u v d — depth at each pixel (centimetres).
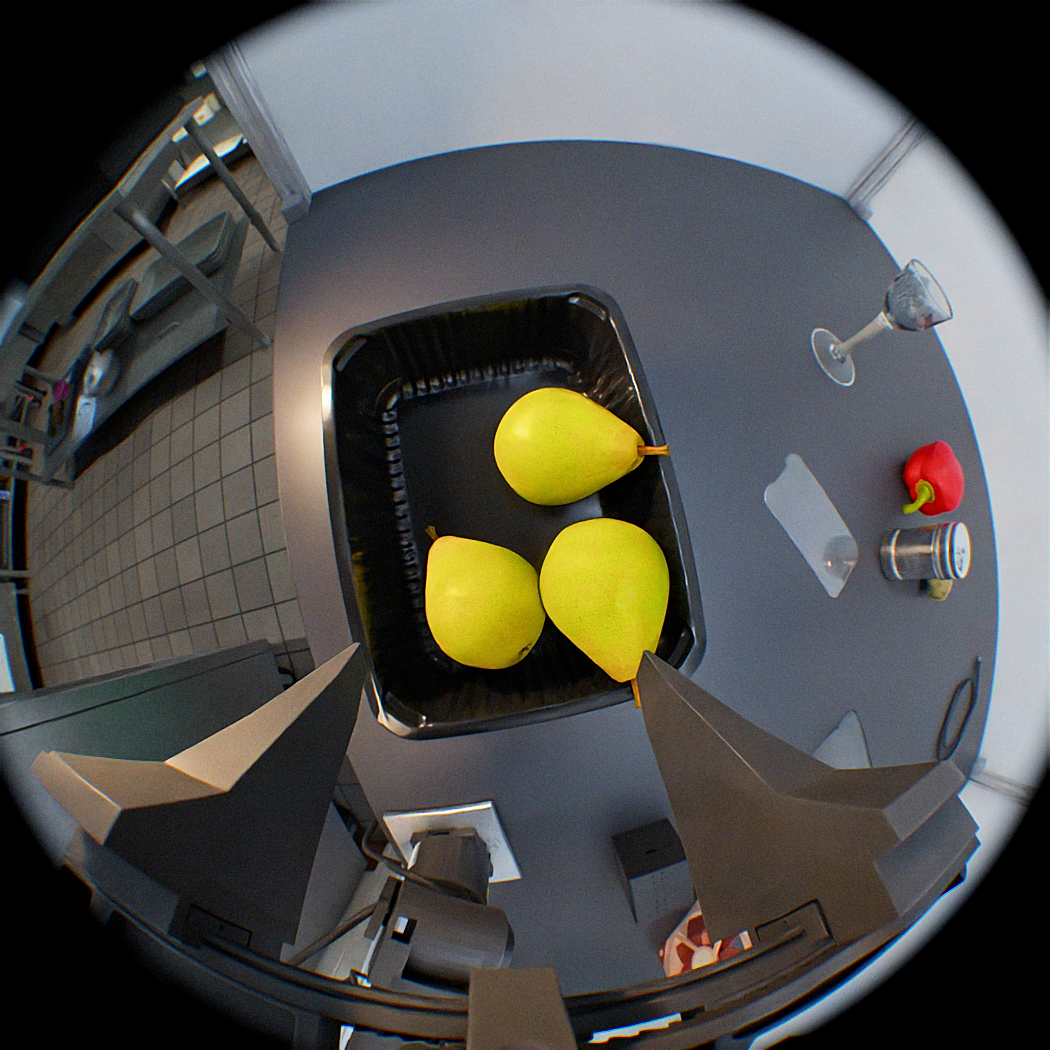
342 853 72.4
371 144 23.8
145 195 33.1
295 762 5.5
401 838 22.2
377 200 27.5
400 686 19.5
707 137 26.7
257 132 14.5
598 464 18.7
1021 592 20.4
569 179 28.1
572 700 18.0
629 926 22.3
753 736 5.7
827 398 26.7
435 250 26.9
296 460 25.1
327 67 11.1
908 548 21.9
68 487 93.9
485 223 27.2
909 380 27.7
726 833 5.0
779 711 24.4
